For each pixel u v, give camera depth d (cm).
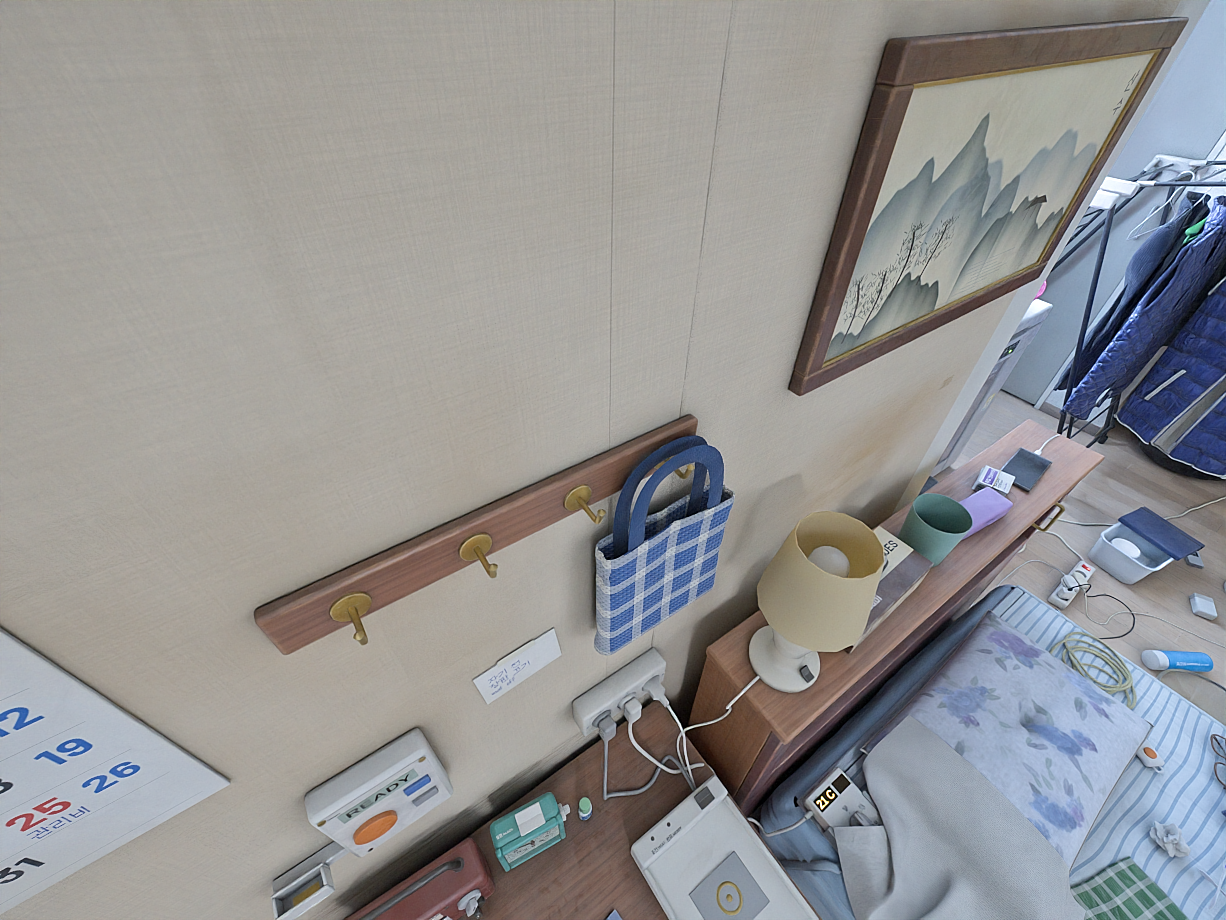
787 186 47.3
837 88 44.1
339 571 42.5
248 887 61.9
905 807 109.5
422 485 42.6
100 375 26.6
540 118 31.8
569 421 48.3
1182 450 211.6
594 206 37.3
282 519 37.1
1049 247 88.8
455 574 51.3
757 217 47.3
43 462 27.3
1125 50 64.3
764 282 53.2
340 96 25.8
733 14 35.1
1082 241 258.0
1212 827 109.5
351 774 58.7
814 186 49.3
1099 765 108.5
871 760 113.0
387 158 28.4
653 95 35.1
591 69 31.9
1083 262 265.9
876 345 71.3
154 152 23.3
